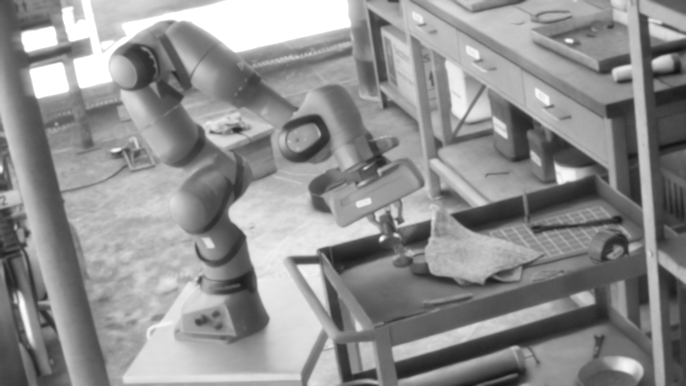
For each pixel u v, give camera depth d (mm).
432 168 4947
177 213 2858
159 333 3102
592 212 2910
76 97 6127
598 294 3103
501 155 4838
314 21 7720
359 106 6175
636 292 3452
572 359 2974
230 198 2927
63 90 7229
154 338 3083
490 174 4685
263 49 7338
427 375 2901
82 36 7700
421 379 2892
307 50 7180
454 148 4978
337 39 7288
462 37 4220
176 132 2889
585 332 3076
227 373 2876
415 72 4840
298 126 2715
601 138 3352
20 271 3620
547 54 3661
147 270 4843
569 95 3428
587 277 2584
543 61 3610
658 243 2171
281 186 5400
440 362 3036
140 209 5413
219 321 3014
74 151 6233
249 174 3006
